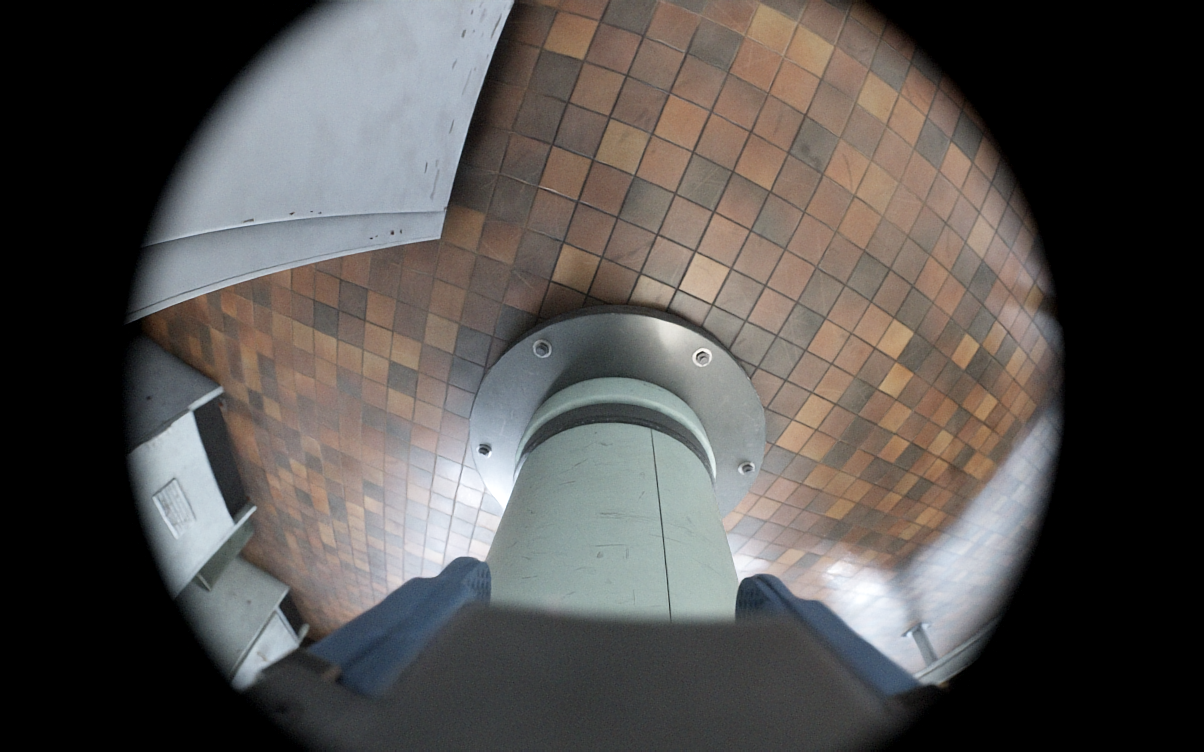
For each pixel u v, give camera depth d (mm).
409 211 291
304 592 1071
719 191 394
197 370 605
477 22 225
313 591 1045
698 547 263
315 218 193
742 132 358
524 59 337
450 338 516
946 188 341
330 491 725
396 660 53
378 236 273
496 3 230
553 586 219
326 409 607
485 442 544
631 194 406
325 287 491
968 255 376
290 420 634
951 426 511
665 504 291
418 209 302
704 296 457
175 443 491
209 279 130
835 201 380
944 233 370
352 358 548
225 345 562
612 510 275
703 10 292
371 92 173
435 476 656
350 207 212
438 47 204
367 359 546
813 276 428
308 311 512
